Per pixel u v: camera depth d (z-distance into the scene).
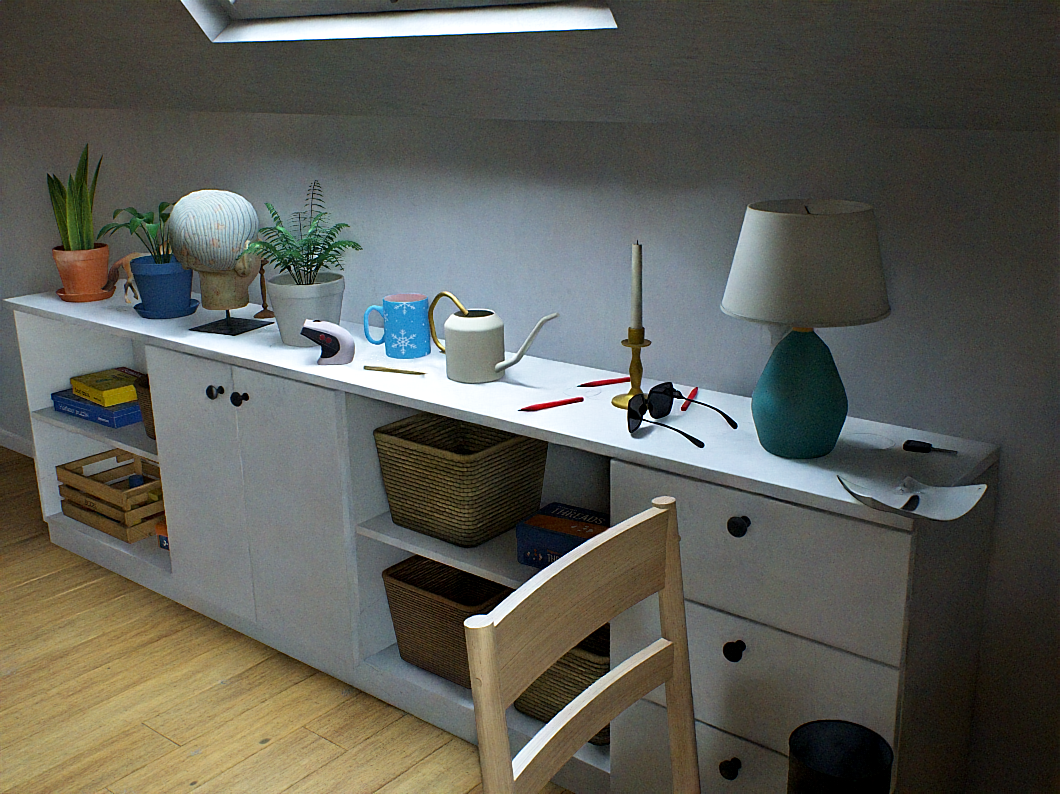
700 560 1.759
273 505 2.464
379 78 2.390
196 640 2.701
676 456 1.759
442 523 2.220
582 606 1.163
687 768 1.333
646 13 1.855
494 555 2.175
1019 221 1.703
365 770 2.195
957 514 1.483
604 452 1.831
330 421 2.267
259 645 2.672
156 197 3.135
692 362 2.136
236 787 2.153
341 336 2.315
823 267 1.595
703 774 1.860
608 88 2.051
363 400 2.290
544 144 2.236
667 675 1.299
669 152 2.059
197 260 2.527
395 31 2.254
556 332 2.331
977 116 1.690
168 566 2.894
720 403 2.020
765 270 1.627
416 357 2.364
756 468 1.702
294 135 2.705
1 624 2.801
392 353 2.366
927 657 1.669
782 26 1.736
